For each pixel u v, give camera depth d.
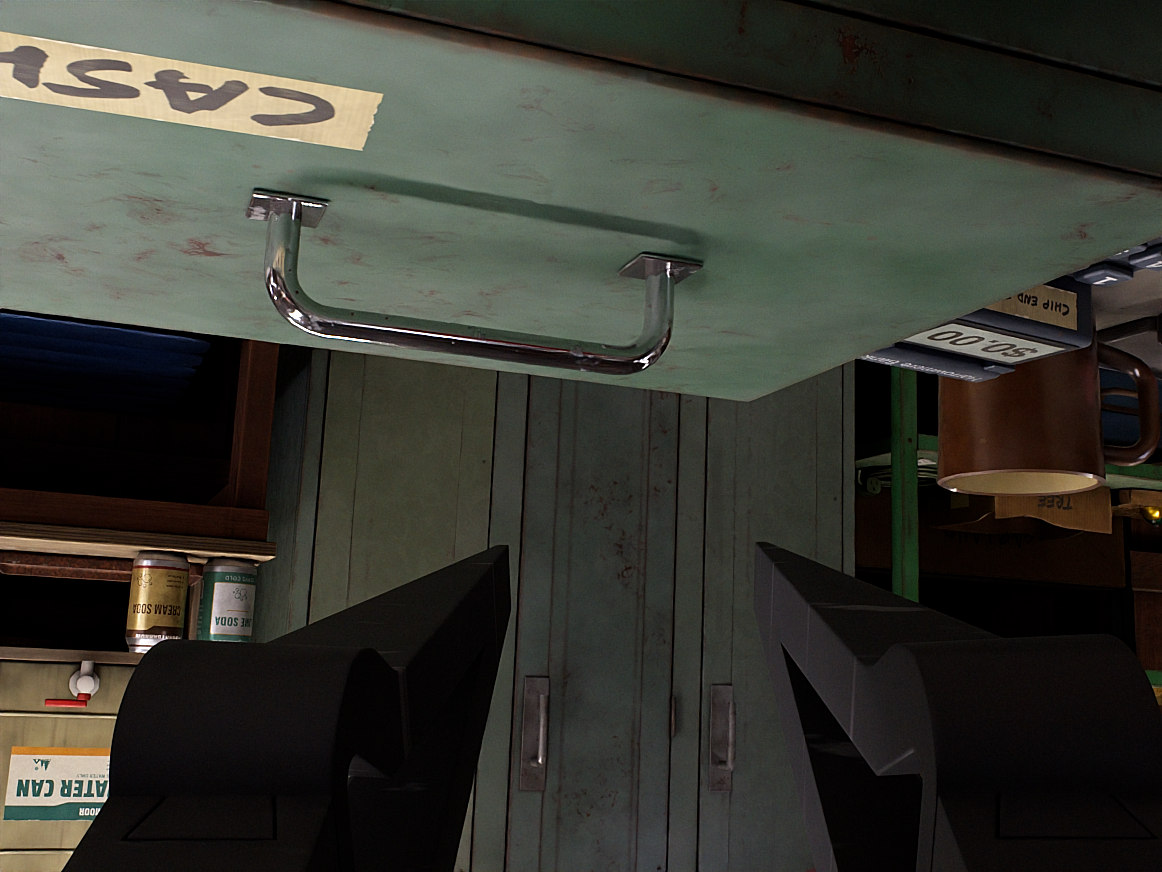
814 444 2.179
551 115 0.266
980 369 0.585
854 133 0.269
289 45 0.241
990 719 0.110
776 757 2.055
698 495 2.082
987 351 0.560
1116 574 2.786
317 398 1.871
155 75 0.255
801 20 0.264
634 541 2.023
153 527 1.594
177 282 0.390
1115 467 2.431
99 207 0.329
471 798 1.858
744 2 0.260
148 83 0.258
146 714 0.113
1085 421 0.645
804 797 0.159
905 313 0.392
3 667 1.861
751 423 2.139
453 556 1.908
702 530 2.074
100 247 0.361
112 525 1.576
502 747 1.890
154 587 1.581
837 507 2.176
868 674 0.129
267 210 0.322
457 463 1.934
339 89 0.257
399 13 0.234
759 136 0.272
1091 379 0.654
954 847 0.104
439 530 1.906
